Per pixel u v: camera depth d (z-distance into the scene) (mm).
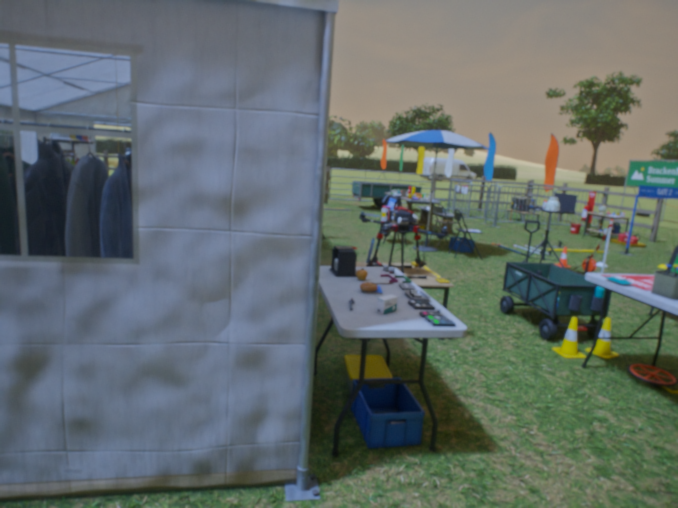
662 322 3658
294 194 1851
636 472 2398
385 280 2958
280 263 1898
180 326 1878
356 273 3088
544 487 2234
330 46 1735
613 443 2646
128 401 1904
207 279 1861
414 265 4543
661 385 3317
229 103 1745
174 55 1676
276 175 1825
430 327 2155
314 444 2443
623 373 3610
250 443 2037
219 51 1702
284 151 1811
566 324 4169
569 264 7798
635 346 4215
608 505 2141
